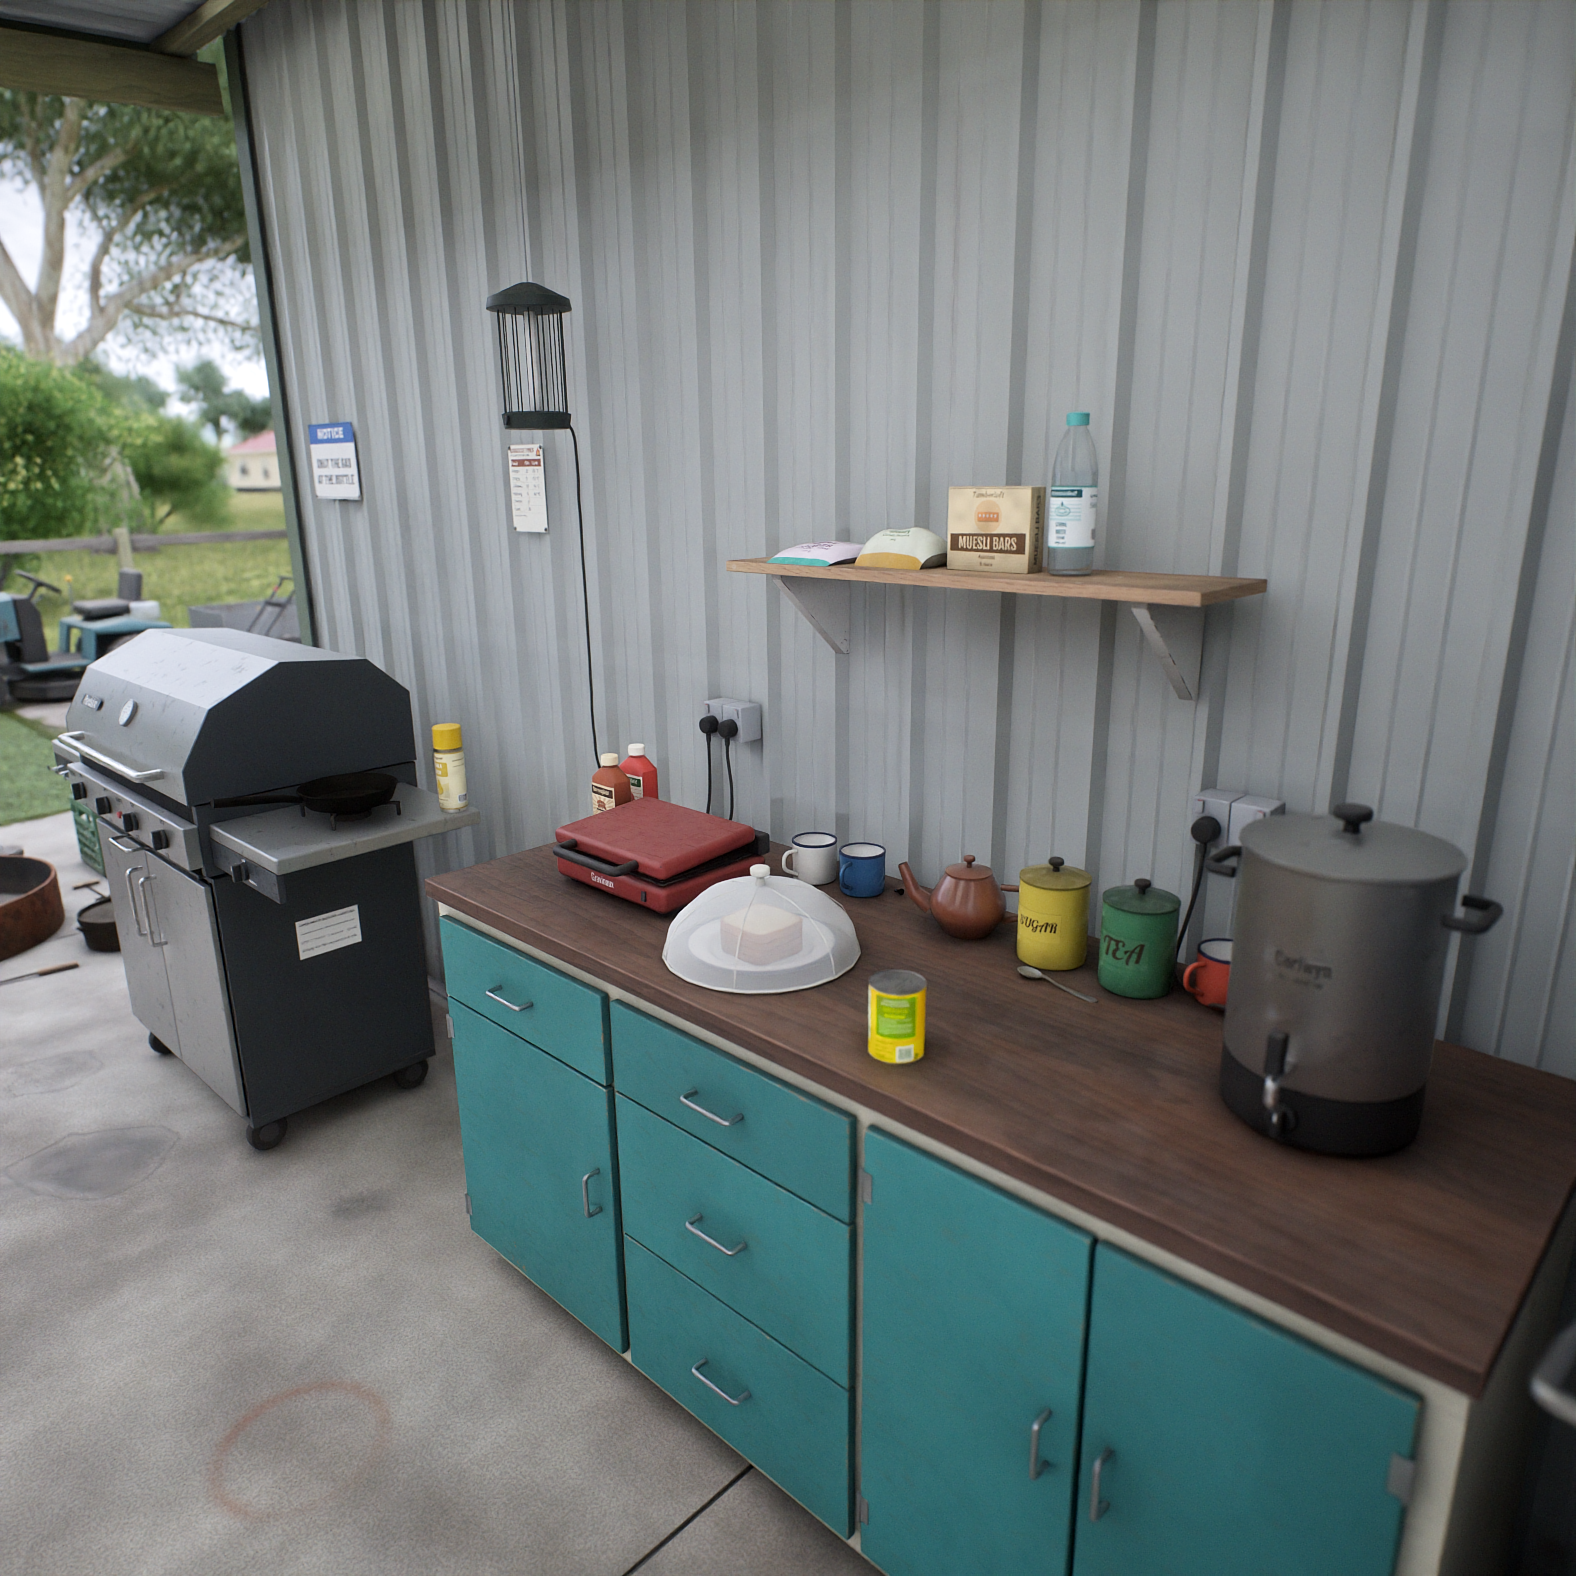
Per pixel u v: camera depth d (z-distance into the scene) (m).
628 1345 2.055
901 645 2.145
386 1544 1.817
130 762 2.758
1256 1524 1.173
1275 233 1.546
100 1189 2.732
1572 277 1.317
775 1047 1.557
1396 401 1.486
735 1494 1.897
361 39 2.982
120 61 3.324
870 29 1.915
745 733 2.386
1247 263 1.555
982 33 1.780
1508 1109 1.370
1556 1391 0.796
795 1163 1.579
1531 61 1.318
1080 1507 1.339
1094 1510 1.282
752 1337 1.740
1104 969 1.690
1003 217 1.820
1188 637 1.661
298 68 3.233
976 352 1.901
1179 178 1.619
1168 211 1.638
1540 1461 1.634
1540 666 1.436
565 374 2.422
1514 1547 1.672
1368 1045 1.233
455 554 3.186
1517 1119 1.349
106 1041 3.447
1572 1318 1.567
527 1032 2.035
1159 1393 1.225
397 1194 2.697
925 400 1.982
